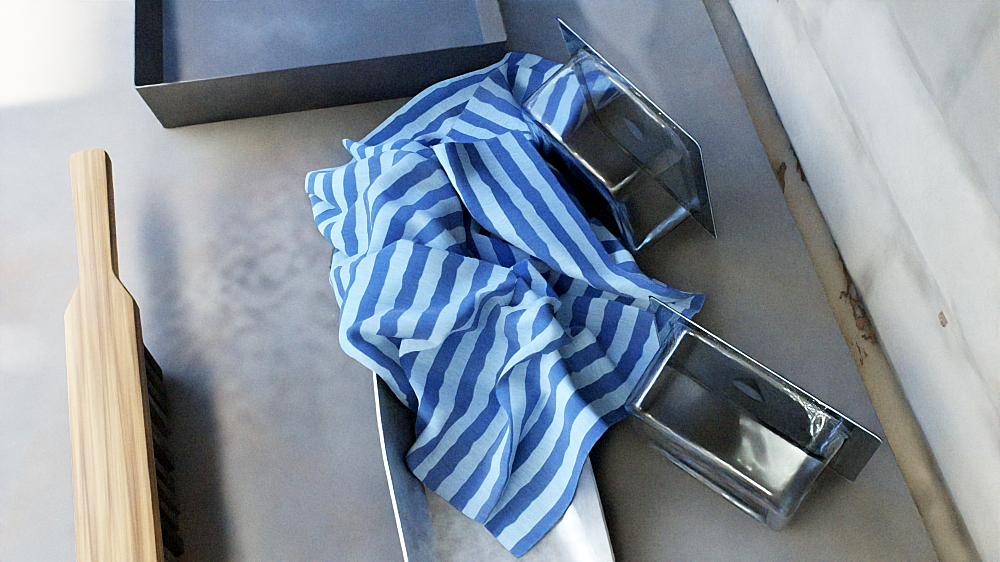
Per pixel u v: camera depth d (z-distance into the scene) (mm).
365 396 647
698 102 781
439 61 753
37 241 713
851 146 695
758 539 596
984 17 531
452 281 625
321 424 636
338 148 758
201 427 636
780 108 792
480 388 629
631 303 677
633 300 676
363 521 602
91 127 770
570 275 662
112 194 665
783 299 685
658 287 651
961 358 601
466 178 676
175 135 765
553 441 611
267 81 740
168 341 669
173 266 701
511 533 595
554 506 603
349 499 610
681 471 619
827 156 723
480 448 623
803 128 756
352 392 648
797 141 769
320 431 634
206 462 623
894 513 604
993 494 580
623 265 674
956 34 552
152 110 748
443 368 622
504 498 607
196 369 658
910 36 592
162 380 653
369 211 667
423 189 673
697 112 776
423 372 614
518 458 620
